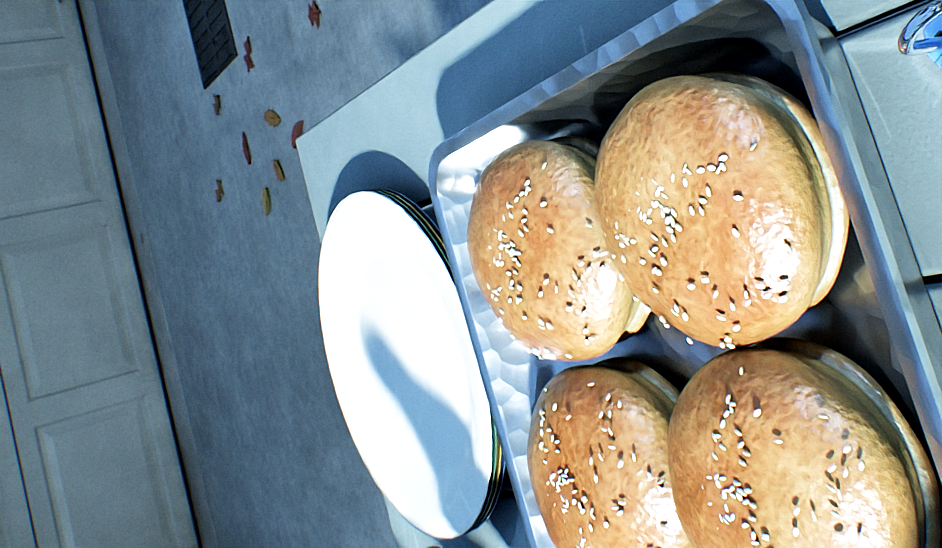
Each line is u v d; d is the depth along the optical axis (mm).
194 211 3277
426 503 660
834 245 364
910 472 345
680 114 365
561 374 476
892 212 343
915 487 345
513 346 535
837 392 349
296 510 2909
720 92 361
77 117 4056
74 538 3691
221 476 3519
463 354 603
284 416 2864
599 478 435
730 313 363
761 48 388
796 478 344
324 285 739
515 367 533
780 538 348
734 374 371
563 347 459
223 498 3544
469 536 664
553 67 507
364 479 2450
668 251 372
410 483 681
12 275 3799
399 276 659
